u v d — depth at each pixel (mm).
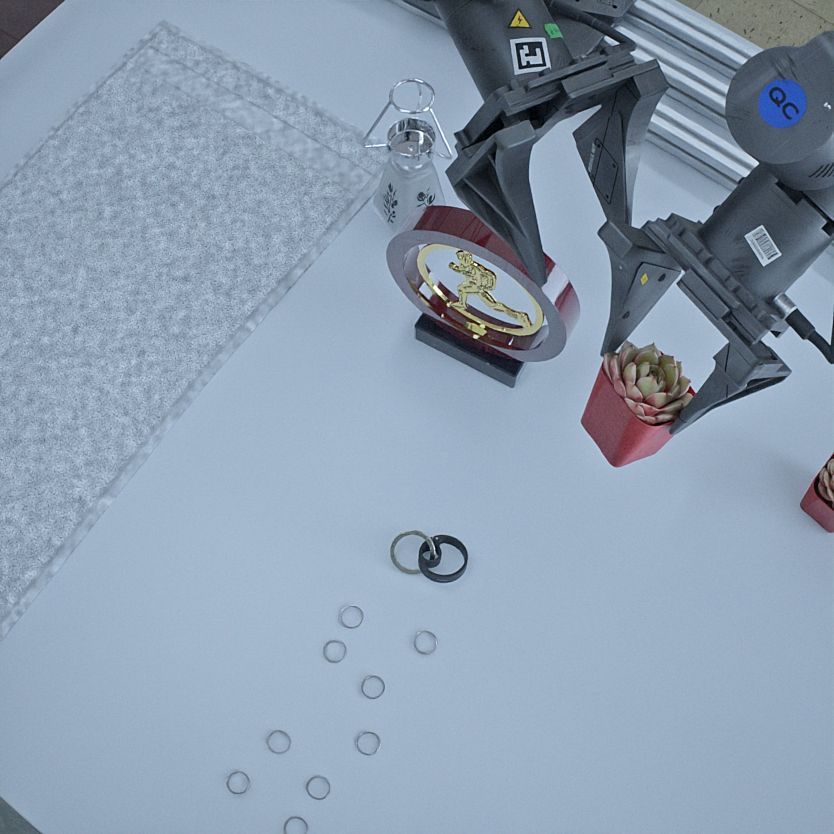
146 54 1037
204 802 774
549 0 577
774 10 2260
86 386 897
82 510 855
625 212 597
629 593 839
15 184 976
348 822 771
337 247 953
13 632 820
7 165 990
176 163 983
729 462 881
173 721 797
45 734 790
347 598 836
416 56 1039
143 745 790
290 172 979
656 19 1033
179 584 838
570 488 872
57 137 997
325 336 920
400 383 905
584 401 900
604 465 879
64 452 874
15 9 2244
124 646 819
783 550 853
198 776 782
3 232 955
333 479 873
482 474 876
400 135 875
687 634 827
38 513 854
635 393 590
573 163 991
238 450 881
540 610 834
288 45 1045
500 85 544
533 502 867
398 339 920
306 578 842
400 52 1041
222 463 877
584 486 872
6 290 932
